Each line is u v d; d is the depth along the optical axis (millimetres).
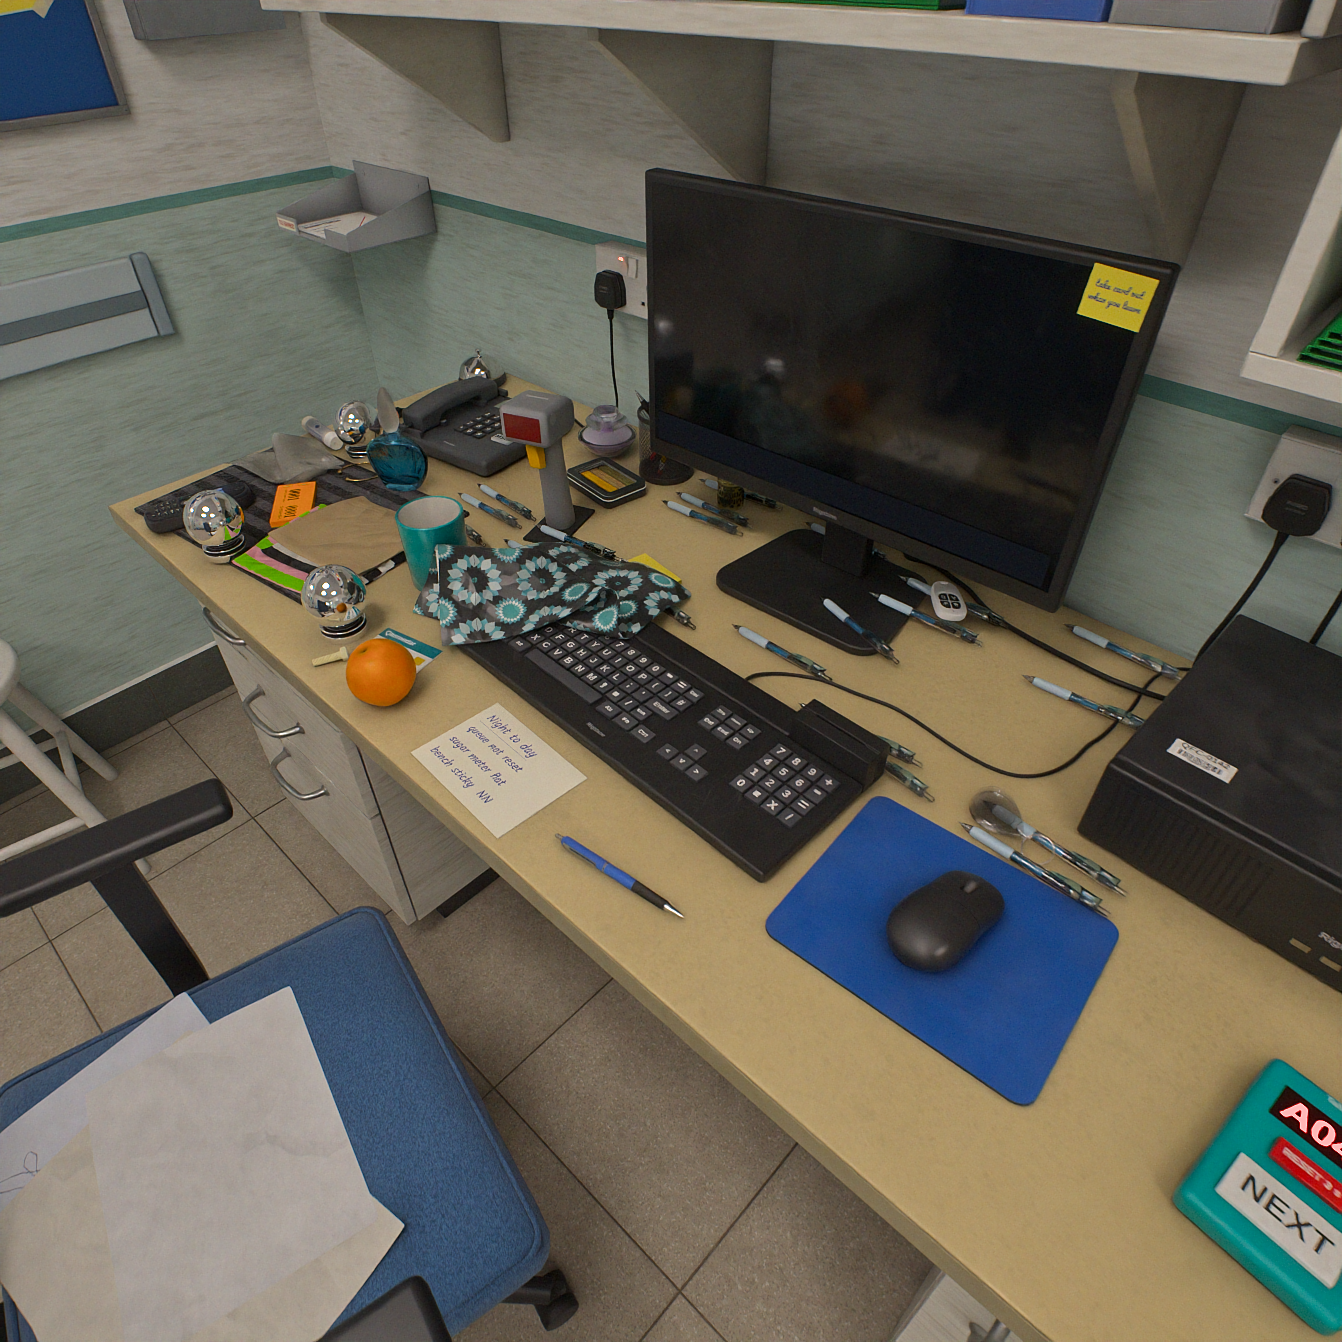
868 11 600
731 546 1137
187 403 1695
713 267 906
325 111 1616
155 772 1837
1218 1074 608
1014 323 731
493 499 1234
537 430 1016
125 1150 823
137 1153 822
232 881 1624
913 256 759
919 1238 542
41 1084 883
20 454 1524
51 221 1405
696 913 714
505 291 1506
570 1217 1194
